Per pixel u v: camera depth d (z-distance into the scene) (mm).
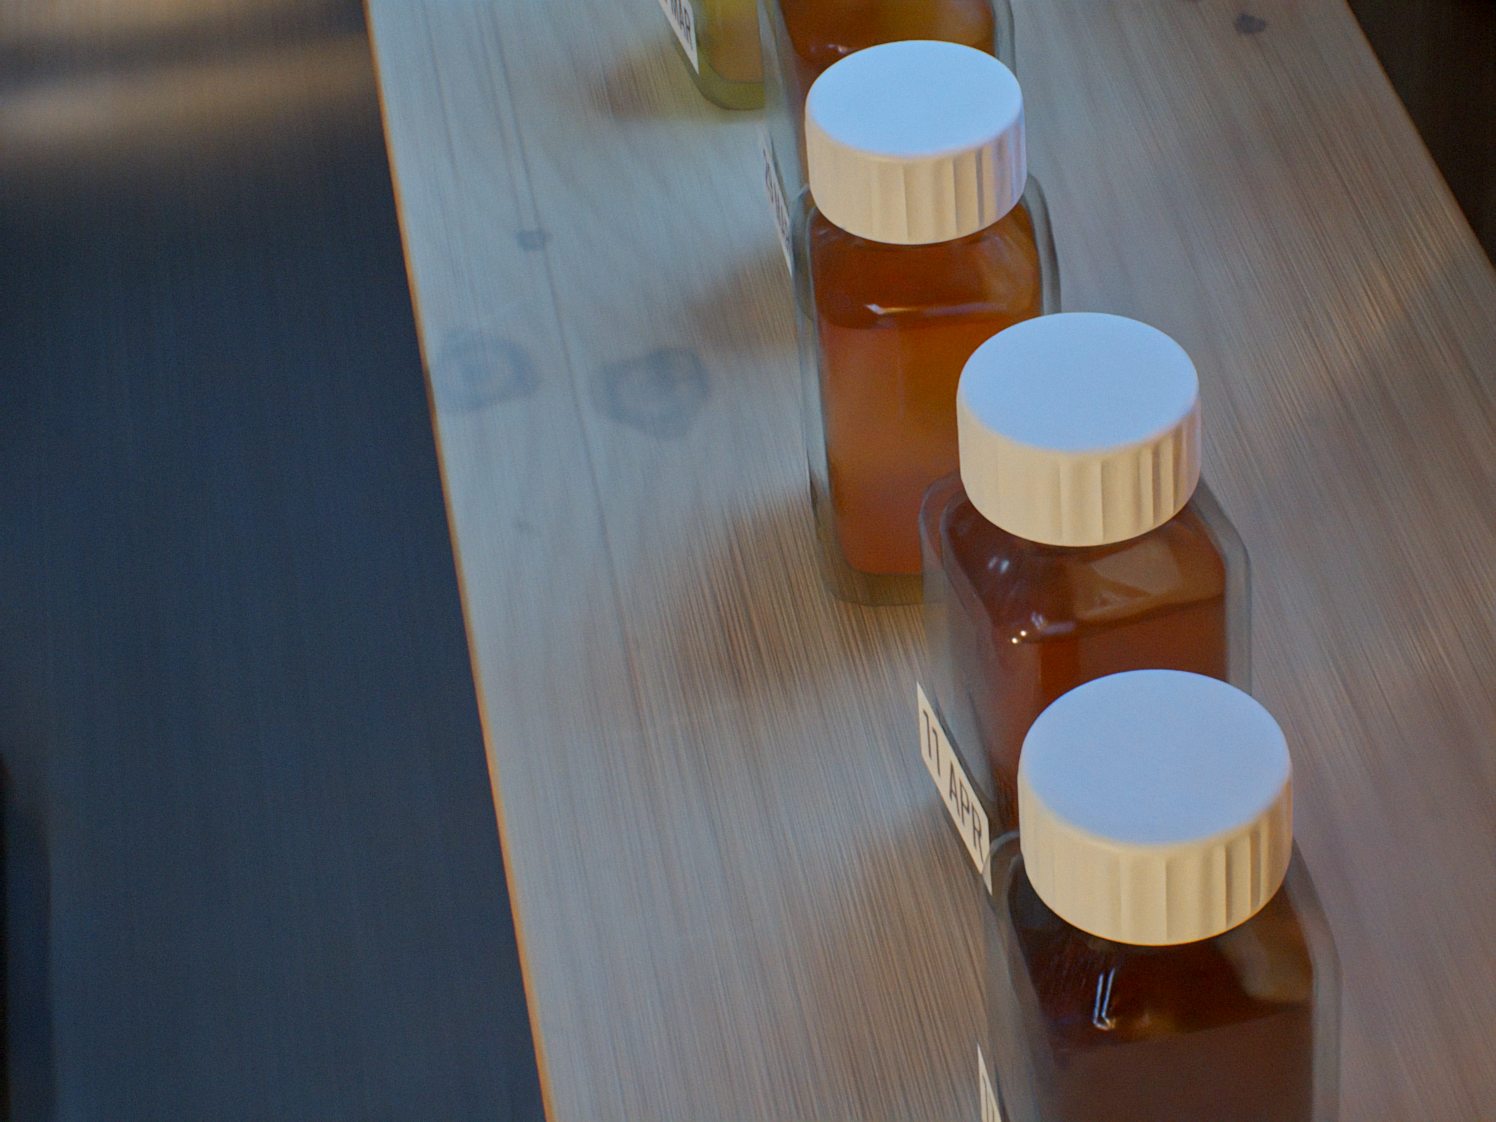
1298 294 524
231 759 694
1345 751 453
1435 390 506
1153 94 564
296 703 705
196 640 720
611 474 500
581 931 435
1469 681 461
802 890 439
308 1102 628
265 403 776
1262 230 536
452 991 646
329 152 846
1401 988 423
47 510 752
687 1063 419
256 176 840
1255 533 485
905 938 432
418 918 660
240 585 732
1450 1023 419
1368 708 459
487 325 526
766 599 479
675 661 470
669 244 539
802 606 477
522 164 557
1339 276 527
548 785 454
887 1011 424
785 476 498
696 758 457
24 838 680
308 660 714
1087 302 525
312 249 818
